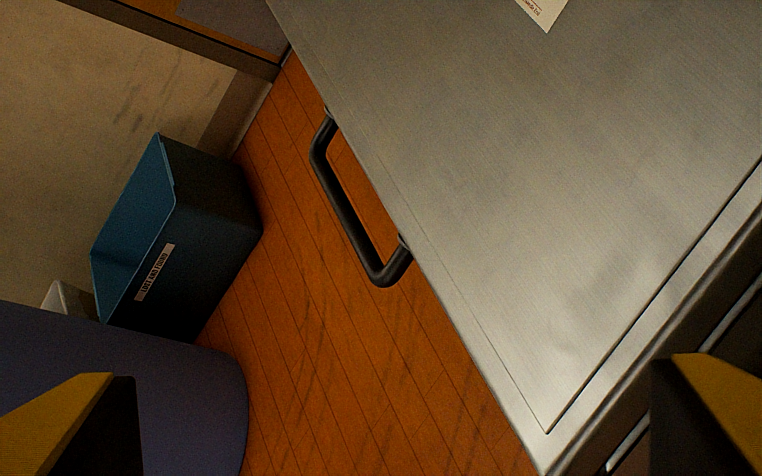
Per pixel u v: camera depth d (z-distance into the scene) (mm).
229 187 2928
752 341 625
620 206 652
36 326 2481
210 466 2596
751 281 599
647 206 635
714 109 614
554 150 713
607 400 625
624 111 670
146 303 2879
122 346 2584
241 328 2819
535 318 686
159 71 2931
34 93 2858
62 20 2773
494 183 754
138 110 2975
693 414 87
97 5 2766
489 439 1965
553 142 716
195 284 2890
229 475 2624
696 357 99
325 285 2546
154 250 2782
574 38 726
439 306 2182
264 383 2653
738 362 632
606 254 651
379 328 2328
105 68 2879
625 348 623
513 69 770
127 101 2951
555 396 655
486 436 1974
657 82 654
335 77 972
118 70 2894
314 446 2409
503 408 692
